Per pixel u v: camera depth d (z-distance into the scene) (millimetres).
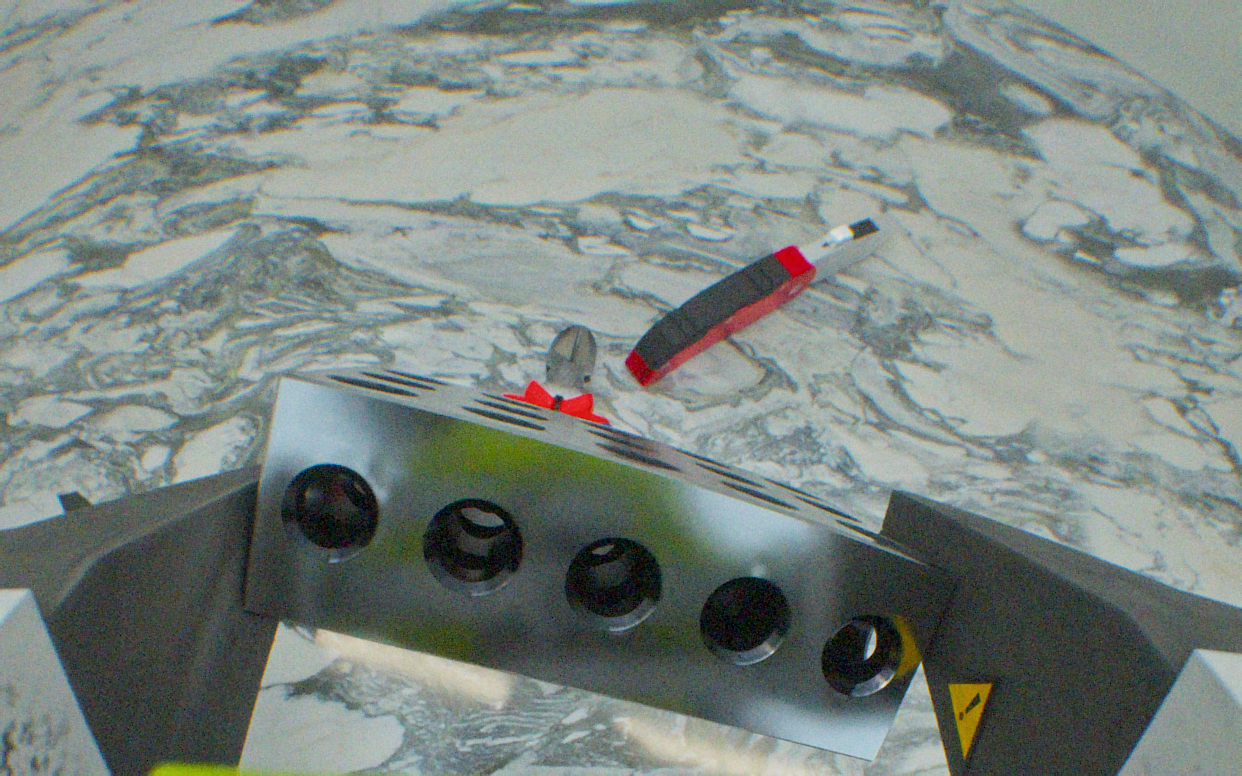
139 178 340
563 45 366
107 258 338
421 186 357
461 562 91
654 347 344
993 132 394
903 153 386
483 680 357
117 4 336
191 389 344
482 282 359
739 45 377
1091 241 398
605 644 84
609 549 109
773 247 375
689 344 344
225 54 345
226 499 71
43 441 335
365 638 81
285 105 349
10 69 328
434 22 359
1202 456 402
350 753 350
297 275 350
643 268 368
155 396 342
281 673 347
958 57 394
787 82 380
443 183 358
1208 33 346
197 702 68
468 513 107
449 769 354
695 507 78
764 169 376
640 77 370
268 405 348
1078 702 63
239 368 346
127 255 340
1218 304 409
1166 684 51
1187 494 400
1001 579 76
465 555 91
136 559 55
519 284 361
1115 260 400
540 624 82
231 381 346
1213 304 409
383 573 78
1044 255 394
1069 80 403
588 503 77
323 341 351
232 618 75
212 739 72
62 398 336
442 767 354
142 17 339
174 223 343
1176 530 398
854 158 382
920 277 384
